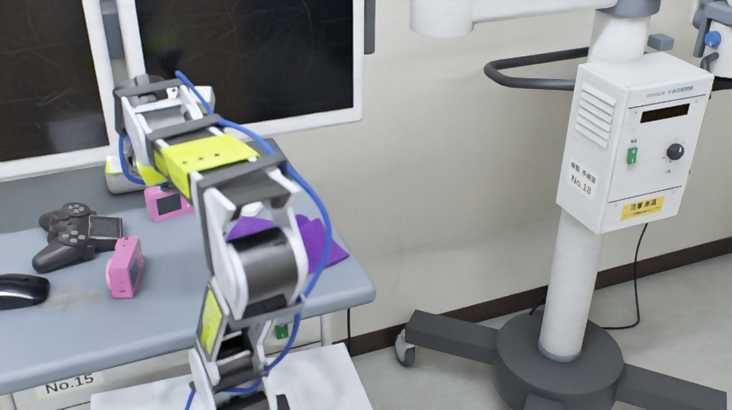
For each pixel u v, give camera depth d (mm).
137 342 992
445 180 2067
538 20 1924
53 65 1056
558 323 1862
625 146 1444
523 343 1978
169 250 1179
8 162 1101
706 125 2371
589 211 1548
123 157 828
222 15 1114
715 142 2429
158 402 965
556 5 1365
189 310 1049
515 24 1902
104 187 1355
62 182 1371
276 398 952
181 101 830
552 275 1831
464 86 1936
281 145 1812
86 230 1166
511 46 1931
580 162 1545
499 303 2400
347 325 2091
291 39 1175
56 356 966
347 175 1931
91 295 1078
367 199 1994
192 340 1017
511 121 2054
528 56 1703
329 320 1234
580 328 1869
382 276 2152
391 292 2197
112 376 1118
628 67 1475
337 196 1952
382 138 1916
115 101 802
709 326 2395
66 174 1398
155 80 847
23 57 1036
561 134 2150
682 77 1434
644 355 2275
